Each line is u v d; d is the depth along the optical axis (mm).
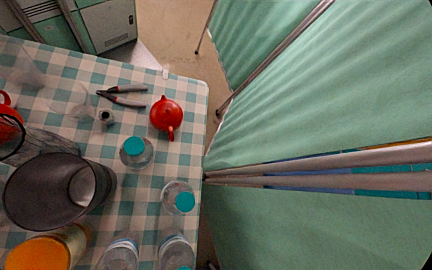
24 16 624
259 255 482
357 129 234
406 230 180
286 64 590
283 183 318
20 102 417
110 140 458
